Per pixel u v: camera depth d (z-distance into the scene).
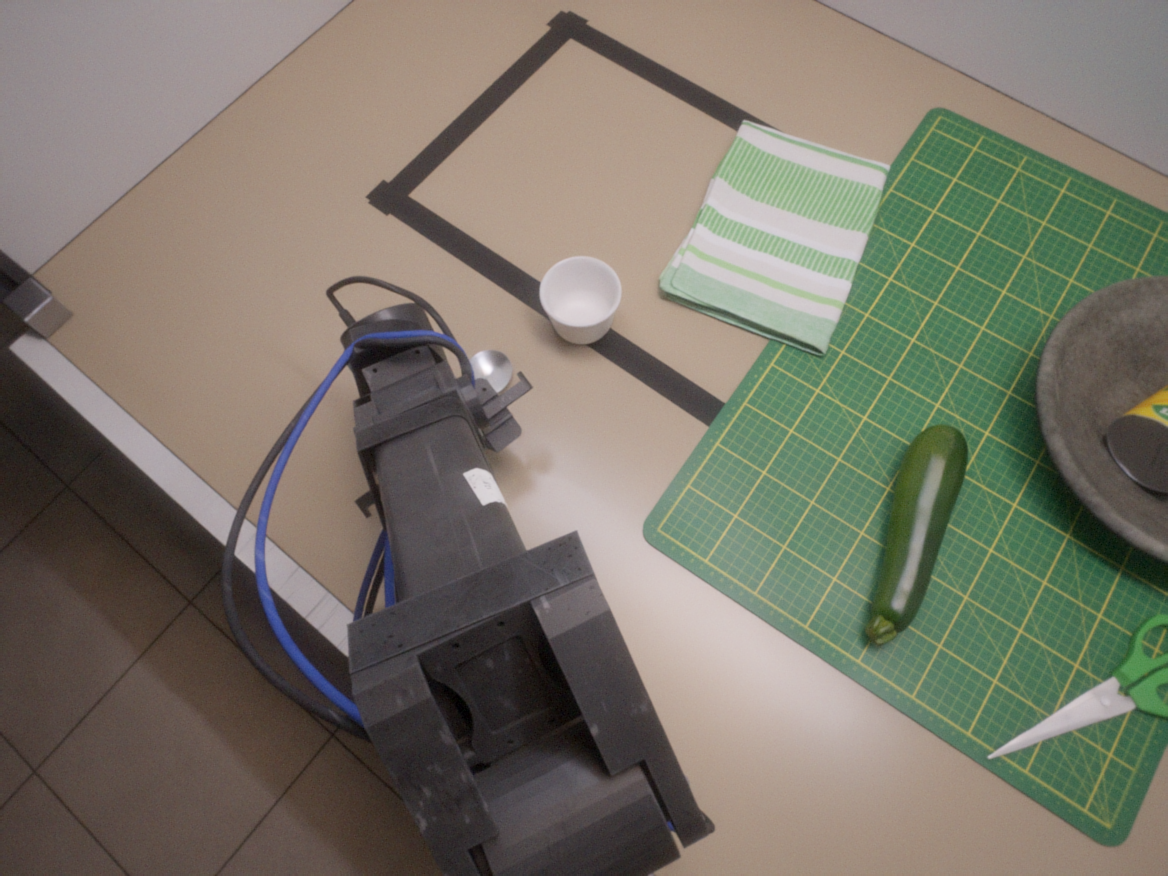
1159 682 0.614
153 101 0.814
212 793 1.387
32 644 1.496
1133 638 0.632
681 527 0.687
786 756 0.619
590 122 0.861
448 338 0.485
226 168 0.858
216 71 0.853
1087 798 0.596
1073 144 0.825
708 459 0.709
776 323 0.738
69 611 1.517
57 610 1.519
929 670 0.635
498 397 0.630
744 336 0.756
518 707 0.269
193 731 1.427
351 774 1.389
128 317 0.793
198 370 0.767
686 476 0.704
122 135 0.808
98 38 0.731
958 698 0.626
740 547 0.679
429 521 0.320
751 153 0.811
